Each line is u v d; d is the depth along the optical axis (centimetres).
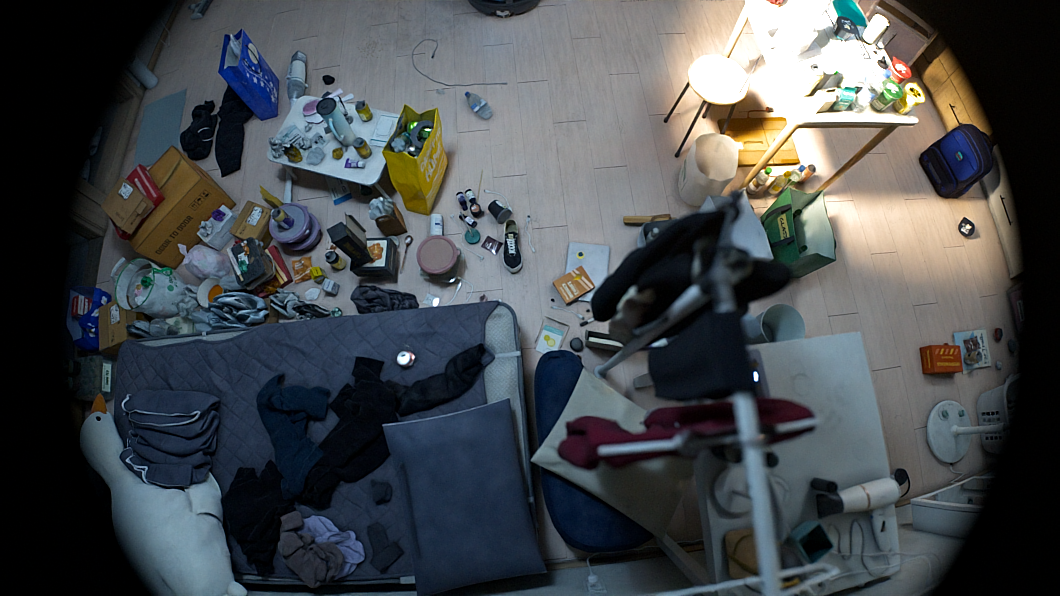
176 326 199.6
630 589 144.5
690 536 181.3
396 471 154.1
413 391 168.2
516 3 243.7
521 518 147.6
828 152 230.1
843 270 211.9
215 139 236.6
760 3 167.3
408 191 206.1
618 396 166.4
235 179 228.9
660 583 146.2
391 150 195.2
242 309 194.4
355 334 177.8
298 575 150.3
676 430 72.9
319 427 168.2
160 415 158.7
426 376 173.4
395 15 258.3
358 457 163.9
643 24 253.9
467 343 176.1
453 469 148.9
